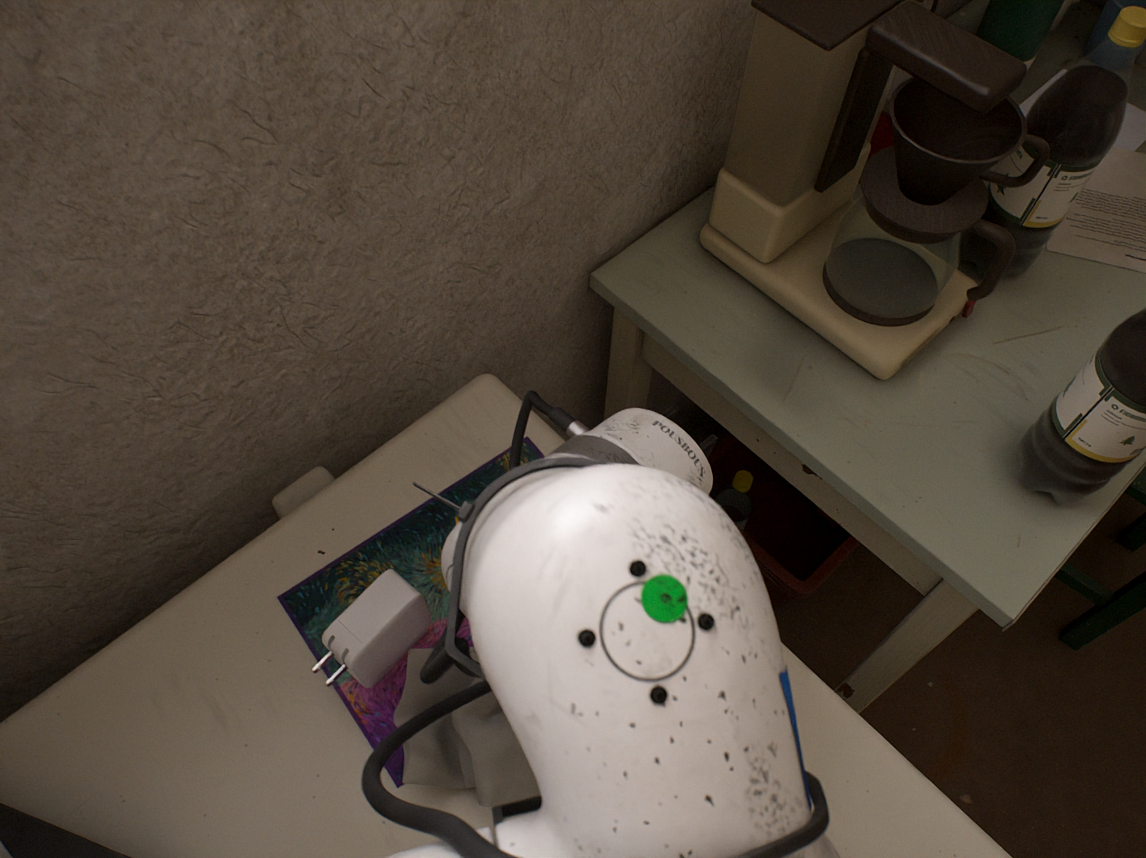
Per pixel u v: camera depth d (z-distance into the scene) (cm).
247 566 72.2
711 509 23.2
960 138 85.3
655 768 20.3
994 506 89.1
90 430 67.3
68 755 64.5
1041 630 159.4
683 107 97.3
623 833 20.4
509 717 23.0
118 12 49.2
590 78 82.5
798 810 21.3
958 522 88.1
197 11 52.3
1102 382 75.7
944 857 62.0
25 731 65.3
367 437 95.3
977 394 96.0
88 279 58.8
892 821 63.1
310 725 65.9
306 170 65.8
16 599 73.5
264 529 92.8
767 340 99.3
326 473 79.7
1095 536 169.1
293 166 64.7
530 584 21.8
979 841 62.6
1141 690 154.1
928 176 80.7
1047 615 160.8
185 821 62.3
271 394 79.5
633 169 98.3
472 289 91.2
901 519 88.2
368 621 62.3
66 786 63.4
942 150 86.6
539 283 99.9
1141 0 122.4
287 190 65.8
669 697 20.6
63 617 79.2
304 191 67.0
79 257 57.3
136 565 81.7
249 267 68.0
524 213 89.0
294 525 74.2
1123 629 159.7
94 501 72.5
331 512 74.8
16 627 75.7
